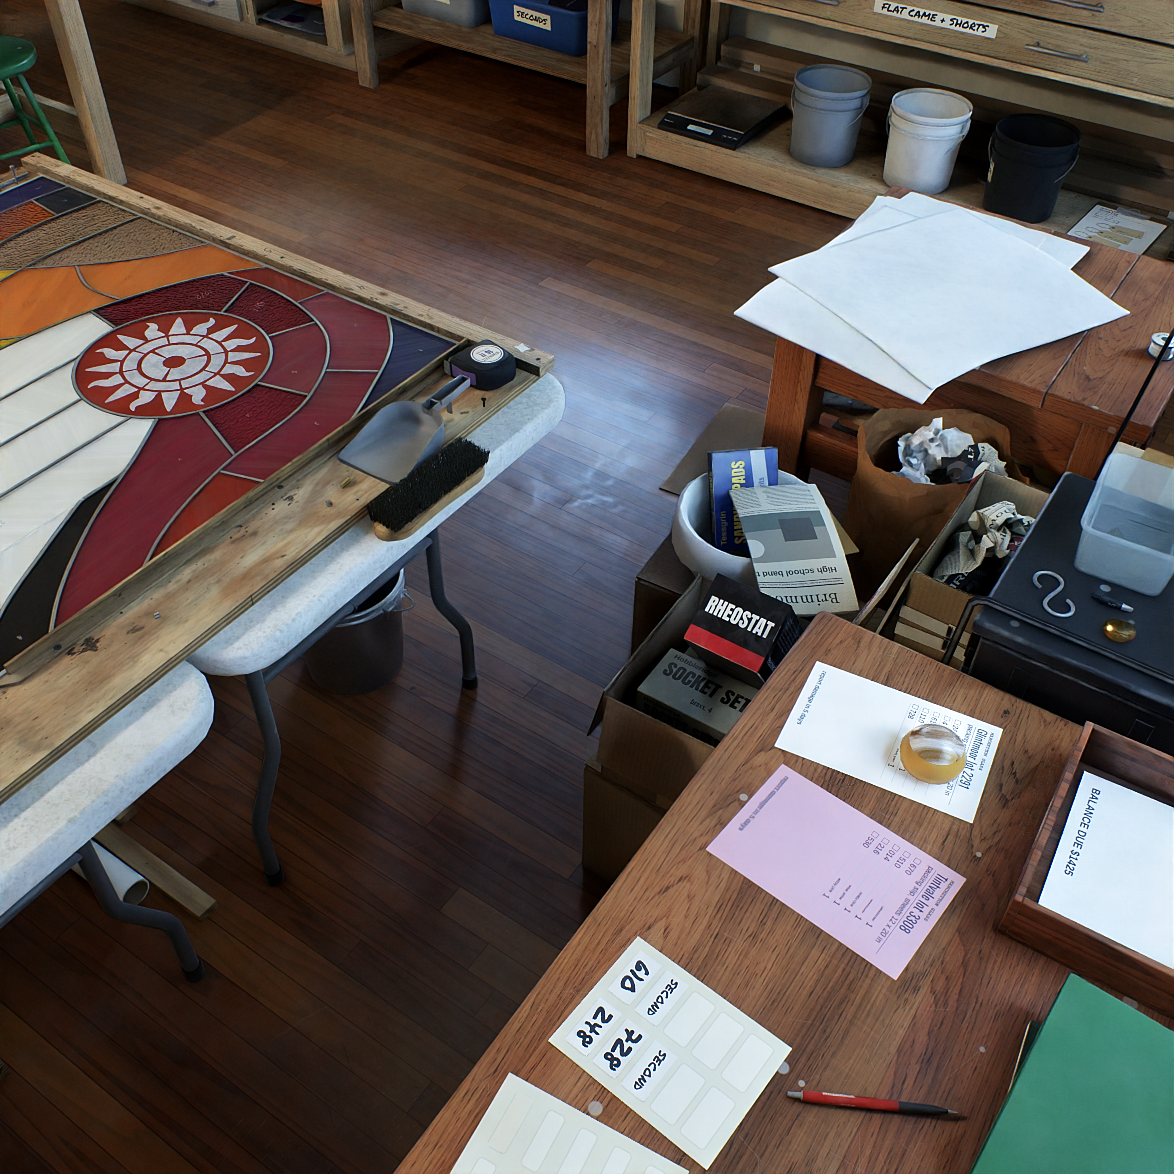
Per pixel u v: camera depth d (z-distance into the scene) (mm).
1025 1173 884
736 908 1122
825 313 2172
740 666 1584
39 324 1839
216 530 1495
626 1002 1050
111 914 1620
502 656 2378
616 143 4165
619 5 4154
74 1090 1737
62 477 1568
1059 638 1292
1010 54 3192
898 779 1234
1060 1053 951
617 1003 1050
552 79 4583
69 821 1204
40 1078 1749
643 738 1675
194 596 1416
